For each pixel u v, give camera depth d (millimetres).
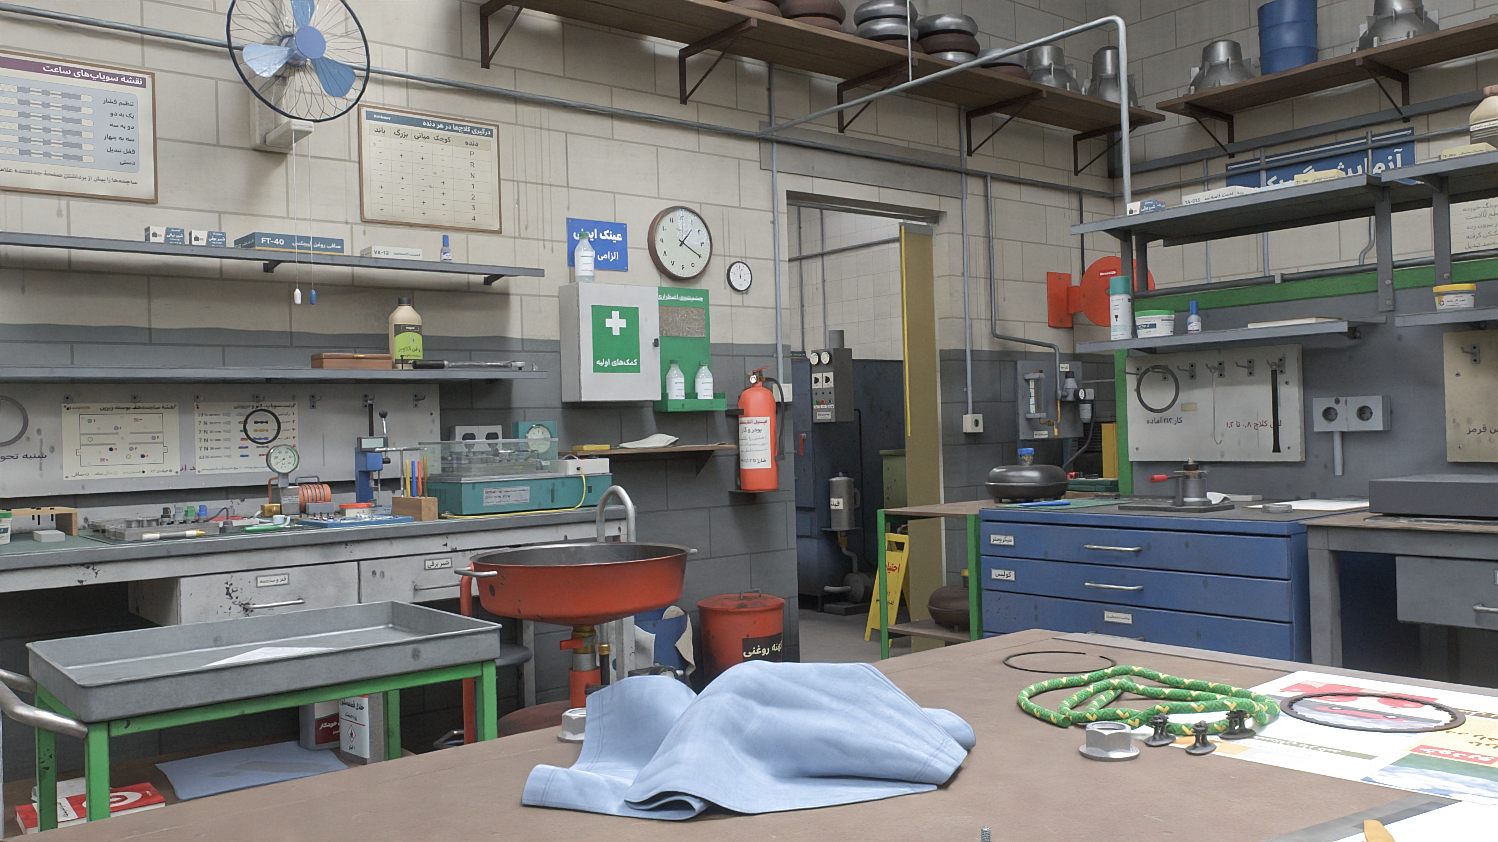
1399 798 796
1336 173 2942
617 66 4512
